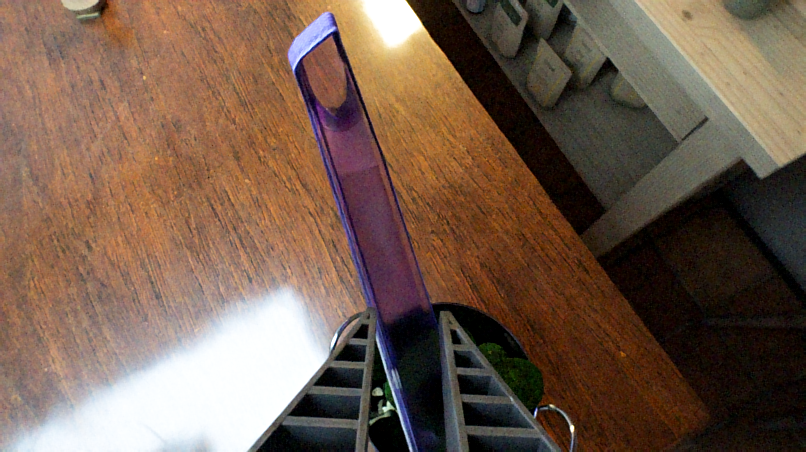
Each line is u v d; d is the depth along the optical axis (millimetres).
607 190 1293
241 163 637
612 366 545
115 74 685
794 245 1353
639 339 552
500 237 593
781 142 630
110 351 576
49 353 579
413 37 678
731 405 1317
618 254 1446
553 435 528
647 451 520
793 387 1322
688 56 672
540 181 1521
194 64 683
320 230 606
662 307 1397
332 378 170
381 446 491
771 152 628
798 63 661
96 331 584
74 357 576
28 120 670
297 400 151
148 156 646
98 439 549
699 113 743
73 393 565
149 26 705
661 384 537
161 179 636
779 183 1294
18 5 726
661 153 1315
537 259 583
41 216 629
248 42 689
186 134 653
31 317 592
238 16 702
